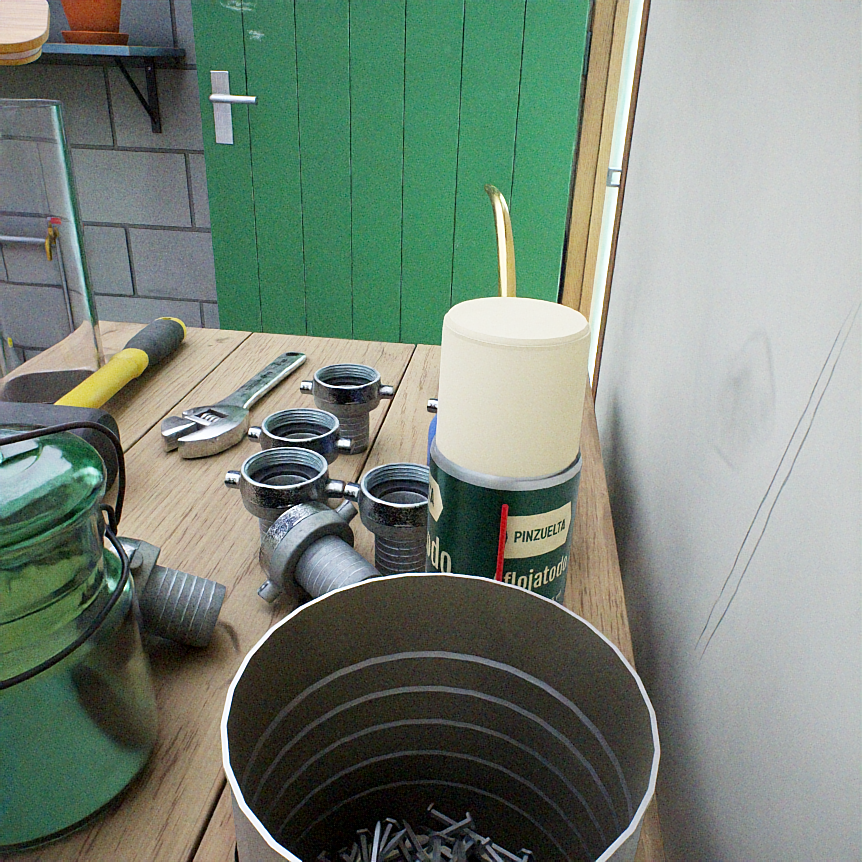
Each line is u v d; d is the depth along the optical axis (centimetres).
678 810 37.8
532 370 24.2
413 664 23.6
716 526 35.6
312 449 44.0
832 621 22.6
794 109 29.8
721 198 39.9
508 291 39.6
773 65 32.9
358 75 165.6
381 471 41.2
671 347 49.4
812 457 25.1
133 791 28.9
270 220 184.9
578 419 26.3
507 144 163.3
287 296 192.2
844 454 22.8
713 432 37.5
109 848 26.8
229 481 41.2
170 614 34.1
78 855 26.6
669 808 39.6
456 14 155.5
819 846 22.1
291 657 20.8
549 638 21.7
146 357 64.1
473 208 170.8
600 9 152.7
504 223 41.0
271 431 46.9
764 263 31.8
